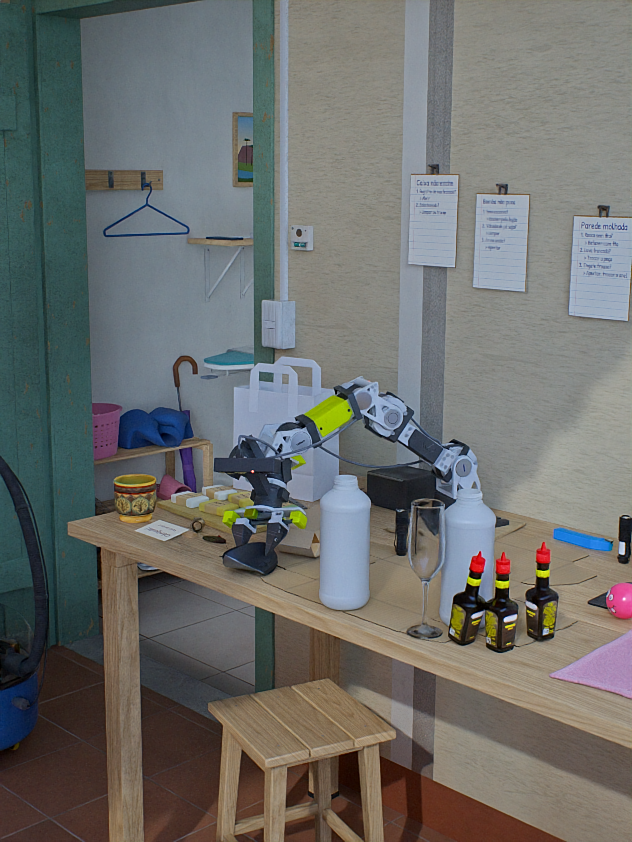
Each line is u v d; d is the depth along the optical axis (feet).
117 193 15.159
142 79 15.173
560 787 8.808
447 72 8.676
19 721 10.628
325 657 9.943
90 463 13.476
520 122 8.289
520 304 8.491
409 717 9.814
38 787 10.424
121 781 8.625
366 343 9.601
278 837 8.029
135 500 8.346
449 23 8.606
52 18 12.353
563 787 8.788
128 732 8.596
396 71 9.011
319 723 8.333
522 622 6.567
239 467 7.335
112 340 15.428
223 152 16.242
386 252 9.322
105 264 15.188
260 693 8.809
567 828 8.812
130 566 8.393
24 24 12.082
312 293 9.962
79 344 13.149
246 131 16.423
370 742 8.157
